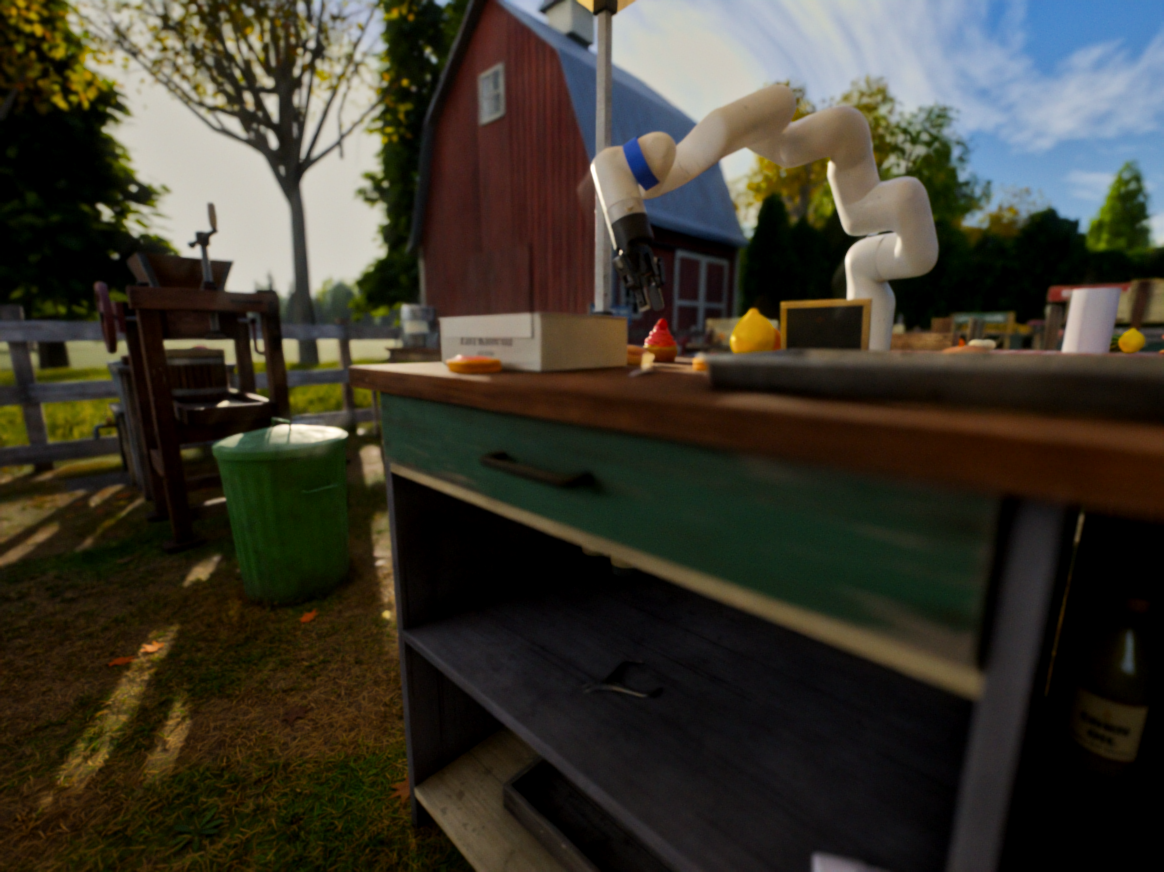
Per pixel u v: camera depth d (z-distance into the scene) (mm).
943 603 320
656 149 909
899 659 353
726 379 464
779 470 381
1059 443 253
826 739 674
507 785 939
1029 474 263
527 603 1019
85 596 1918
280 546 1807
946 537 314
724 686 777
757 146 1072
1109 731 600
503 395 561
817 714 719
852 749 658
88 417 4984
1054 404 317
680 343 7988
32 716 1313
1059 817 565
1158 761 639
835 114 944
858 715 717
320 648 1594
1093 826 554
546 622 951
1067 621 725
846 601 361
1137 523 664
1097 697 605
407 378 706
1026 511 295
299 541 1834
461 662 835
